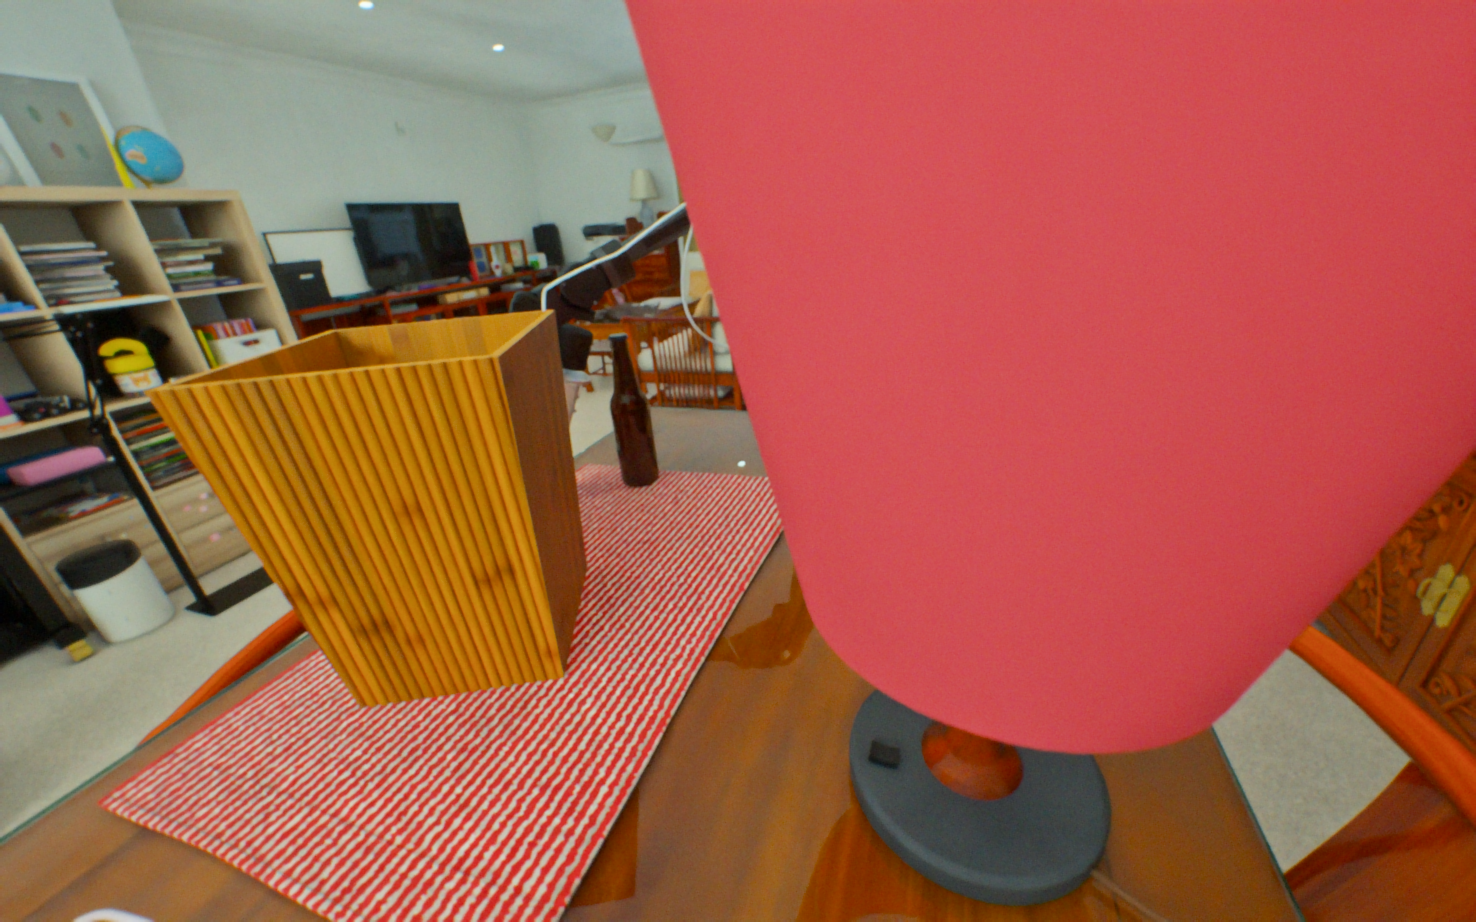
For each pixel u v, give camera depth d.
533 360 0.470
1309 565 0.167
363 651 0.471
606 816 0.390
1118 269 0.121
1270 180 0.106
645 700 0.483
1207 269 0.117
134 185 2.277
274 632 0.633
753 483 0.858
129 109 2.304
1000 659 0.207
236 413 0.368
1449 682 1.160
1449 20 0.089
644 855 0.374
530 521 0.433
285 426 0.375
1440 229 0.107
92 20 2.188
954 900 0.337
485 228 6.307
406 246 5.140
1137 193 0.112
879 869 0.356
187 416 0.365
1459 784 0.386
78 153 2.143
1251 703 1.393
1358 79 0.095
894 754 0.391
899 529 0.196
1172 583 0.168
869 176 0.136
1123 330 0.128
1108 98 0.106
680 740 0.455
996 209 0.124
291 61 4.309
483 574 0.450
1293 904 0.323
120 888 0.380
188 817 0.413
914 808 0.361
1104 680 0.199
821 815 0.390
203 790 0.433
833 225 0.149
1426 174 0.102
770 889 0.350
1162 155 0.108
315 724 0.485
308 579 0.432
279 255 4.274
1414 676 1.241
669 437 1.097
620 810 0.396
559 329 0.732
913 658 0.233
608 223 6.495
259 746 0.468
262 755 0.459
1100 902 0.330
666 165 6.323
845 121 0.132
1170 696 0.204
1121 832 0.365
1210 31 0.096
